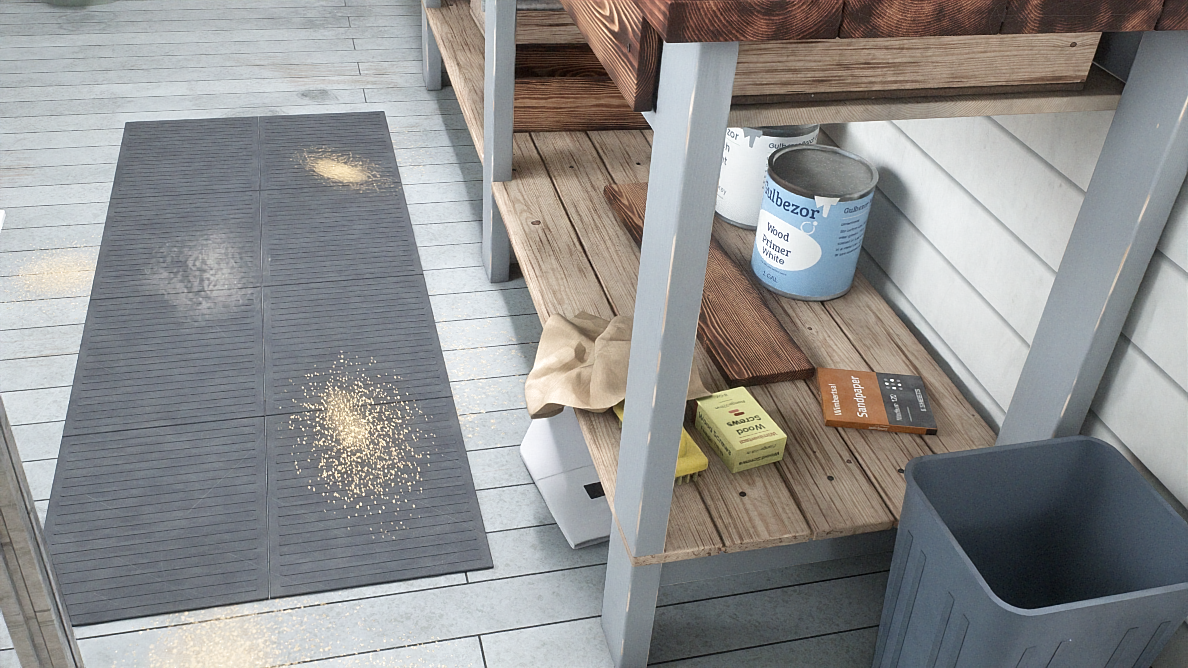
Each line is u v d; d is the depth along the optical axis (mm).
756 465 1403
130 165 2394
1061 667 1136
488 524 1592
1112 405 1310
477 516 1597
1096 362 1272
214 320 1947
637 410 1193
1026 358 1367
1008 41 1108
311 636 1409
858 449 1448
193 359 1851
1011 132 1451
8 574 763
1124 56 1210
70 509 1553
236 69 2871
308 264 2117
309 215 2270
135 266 2071
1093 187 1222
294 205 2298
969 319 1583
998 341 1520
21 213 2210
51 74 2769
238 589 1456
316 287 2053
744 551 1348
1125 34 1205
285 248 2158
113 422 1708
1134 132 1154
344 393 1805
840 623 1485
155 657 1366
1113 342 1259
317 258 2137
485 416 1790
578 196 1968
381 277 2099
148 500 1578
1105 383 1319
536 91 2122
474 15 2660
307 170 2429
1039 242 1415
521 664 1395
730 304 1679
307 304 2006
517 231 1852
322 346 1905
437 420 1765
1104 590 1275
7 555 761
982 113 1138
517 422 1783
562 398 1437
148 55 2909
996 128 1481
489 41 1881
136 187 2317
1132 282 1210
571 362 1538
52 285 2010
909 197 1712
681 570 1338
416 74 2923
